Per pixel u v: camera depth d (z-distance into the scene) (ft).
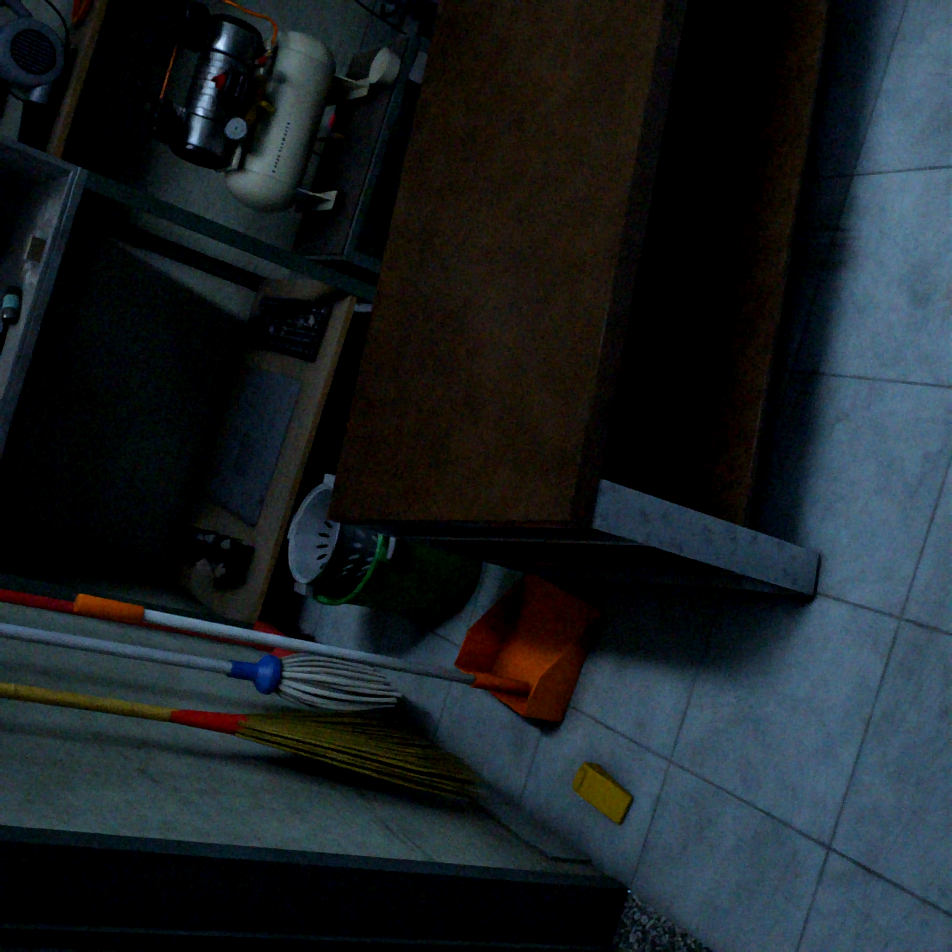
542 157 5.037
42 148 8.631
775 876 4.864
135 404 9.769
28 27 8.234
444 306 5.419
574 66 5.010
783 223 5.036
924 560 4.660
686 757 5.434
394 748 5.844
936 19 5.315
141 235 9.514
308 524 7.515
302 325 8.927
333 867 4.618
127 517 9.894
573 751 6.087
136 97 9.359
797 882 4.769
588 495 4.310
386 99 8.383
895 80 5.426
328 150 9.058
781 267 4.979
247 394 9.646
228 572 8.891
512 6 5.614
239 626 8.439
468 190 5.512
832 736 4.807
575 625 6.314
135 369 9.720
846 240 5.426
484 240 5.268
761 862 4.939
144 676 6.735
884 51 5.529
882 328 5.125
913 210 5.148
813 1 5.234
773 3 5.457
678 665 5.624
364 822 5.317
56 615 7.616
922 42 5.349
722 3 5.775
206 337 9.993
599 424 4.347
